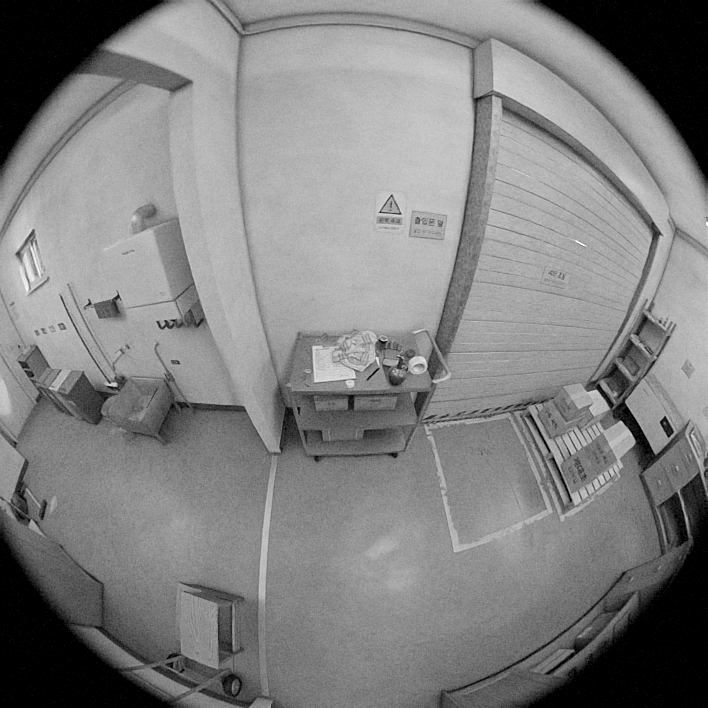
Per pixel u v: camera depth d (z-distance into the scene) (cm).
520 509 121.9
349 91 59.0
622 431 88.3
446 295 130.5
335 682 35.6
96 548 59.8
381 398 133.7
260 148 74.4
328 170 85.0
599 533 77.5
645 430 108.6
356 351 123.9
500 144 67.1
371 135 74.3
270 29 27.4
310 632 66.8
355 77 53.8
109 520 86.2
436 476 153.5
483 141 65.7
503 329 134.8
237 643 47.7
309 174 85.6
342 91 58.9
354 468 160.6
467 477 150.4
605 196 67.4
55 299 93.9
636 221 68.2
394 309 136.0
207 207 62.8
